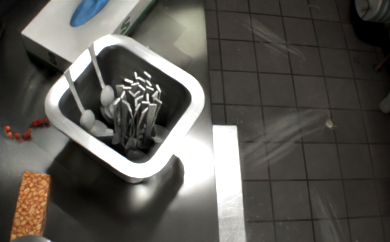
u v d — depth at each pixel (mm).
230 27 1972
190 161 699
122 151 686
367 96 1942
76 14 706
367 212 1705
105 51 594
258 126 1787
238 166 770
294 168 1735
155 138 663
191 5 828
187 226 655
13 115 682
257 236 1598
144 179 675
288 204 1669
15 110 686
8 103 689
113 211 647
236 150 782
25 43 695
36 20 685
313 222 1654
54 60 689
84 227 630
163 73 586
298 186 1706
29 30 676
